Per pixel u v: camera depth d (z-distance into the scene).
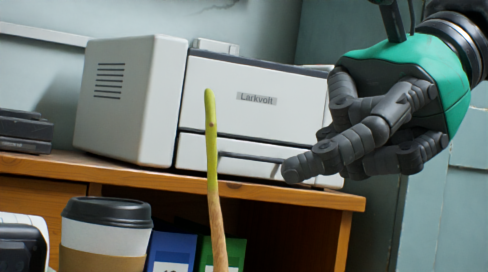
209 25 1.977
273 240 1.844
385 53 0.667
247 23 2.012
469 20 0.700
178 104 1.508
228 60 1.538
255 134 1.563
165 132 1.501
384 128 0.607
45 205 1.434
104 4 1.884
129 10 1.905
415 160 0.640
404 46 0.668
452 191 1.680
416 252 1.647
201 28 1.970
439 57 0.667
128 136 1.531
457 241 1.690
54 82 1.851
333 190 1.726
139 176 1.471
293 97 1.589
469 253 1.702
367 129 0.604
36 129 1.473
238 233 1.977
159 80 1.492
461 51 0.686
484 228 1.713
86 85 1.761
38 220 0.869
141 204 0.733
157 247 1.572
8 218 0.855
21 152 1.517
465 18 0.701
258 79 1.561
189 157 1.513
